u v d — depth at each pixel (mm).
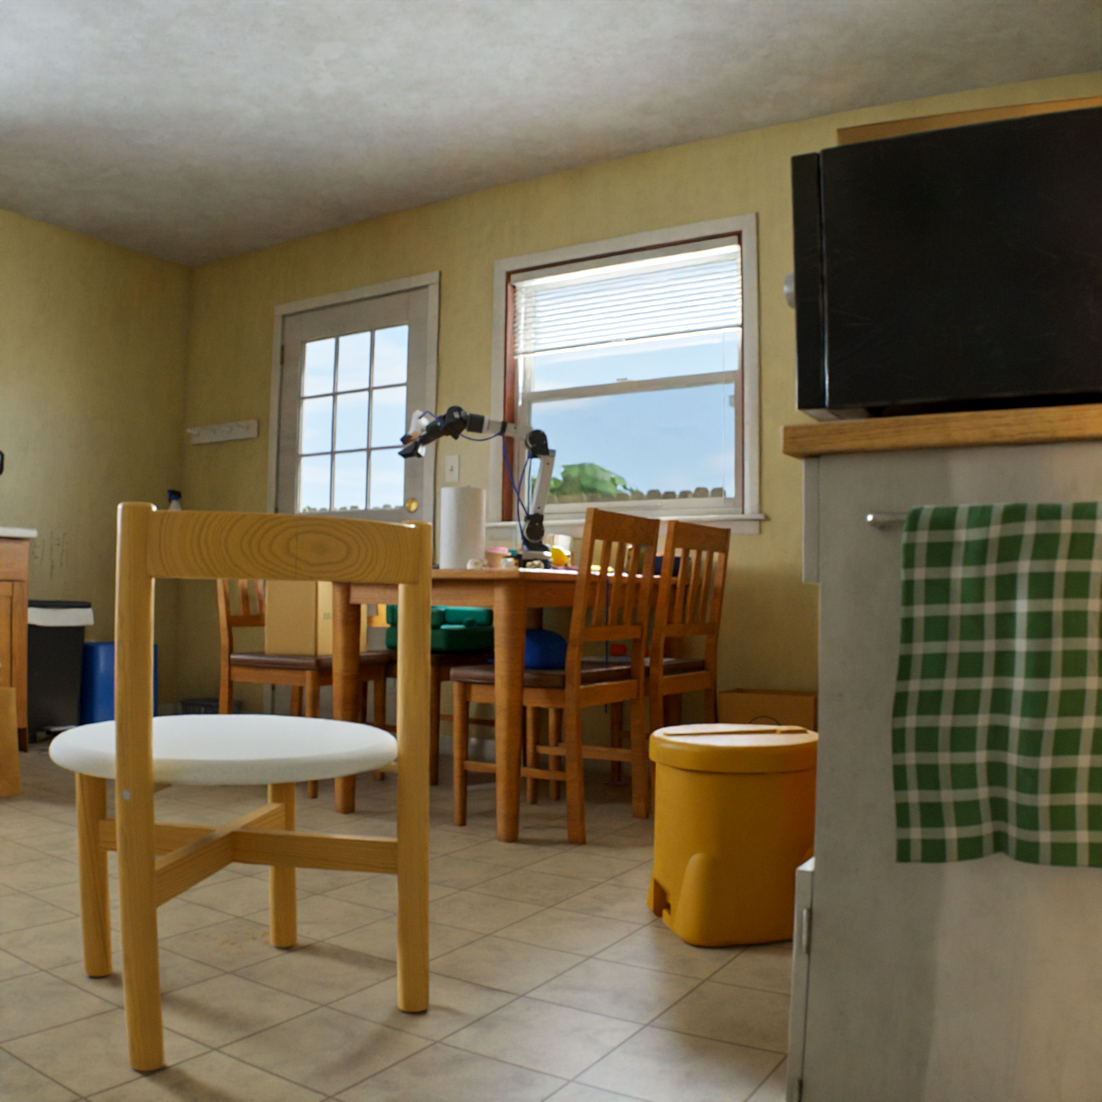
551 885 2317
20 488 4479
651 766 3135
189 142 3778
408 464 4461
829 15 2865
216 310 5196
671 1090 1292
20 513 4479
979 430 913
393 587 2966
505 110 3570
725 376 3777
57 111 3437
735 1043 1443
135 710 1292
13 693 3049
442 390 4381
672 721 3617
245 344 5060
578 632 2749
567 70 3271
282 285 4940
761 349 3635
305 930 1939
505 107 3546
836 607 998
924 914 935
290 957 1780
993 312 914
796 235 1020
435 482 4378
